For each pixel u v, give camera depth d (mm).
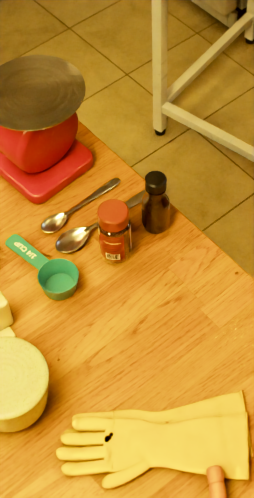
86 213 1378
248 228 2474
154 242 1344
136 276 1311
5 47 2920
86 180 1415
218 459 1133
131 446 1149
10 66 1325
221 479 1100
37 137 1321
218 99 2754
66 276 1311
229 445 1144
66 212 1369
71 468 1137
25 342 1158
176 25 2955
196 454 1141
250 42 2886
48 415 1190
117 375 1221
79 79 1304
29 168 1357
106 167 1429
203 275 1309
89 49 2899
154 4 2253
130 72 2832
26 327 1268
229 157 2620
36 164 1362
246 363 1225
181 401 1196
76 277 1290
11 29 2971
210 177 2579
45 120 1259
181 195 2545
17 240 1316
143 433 1158
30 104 1278
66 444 1157
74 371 1227
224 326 1260
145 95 2771
